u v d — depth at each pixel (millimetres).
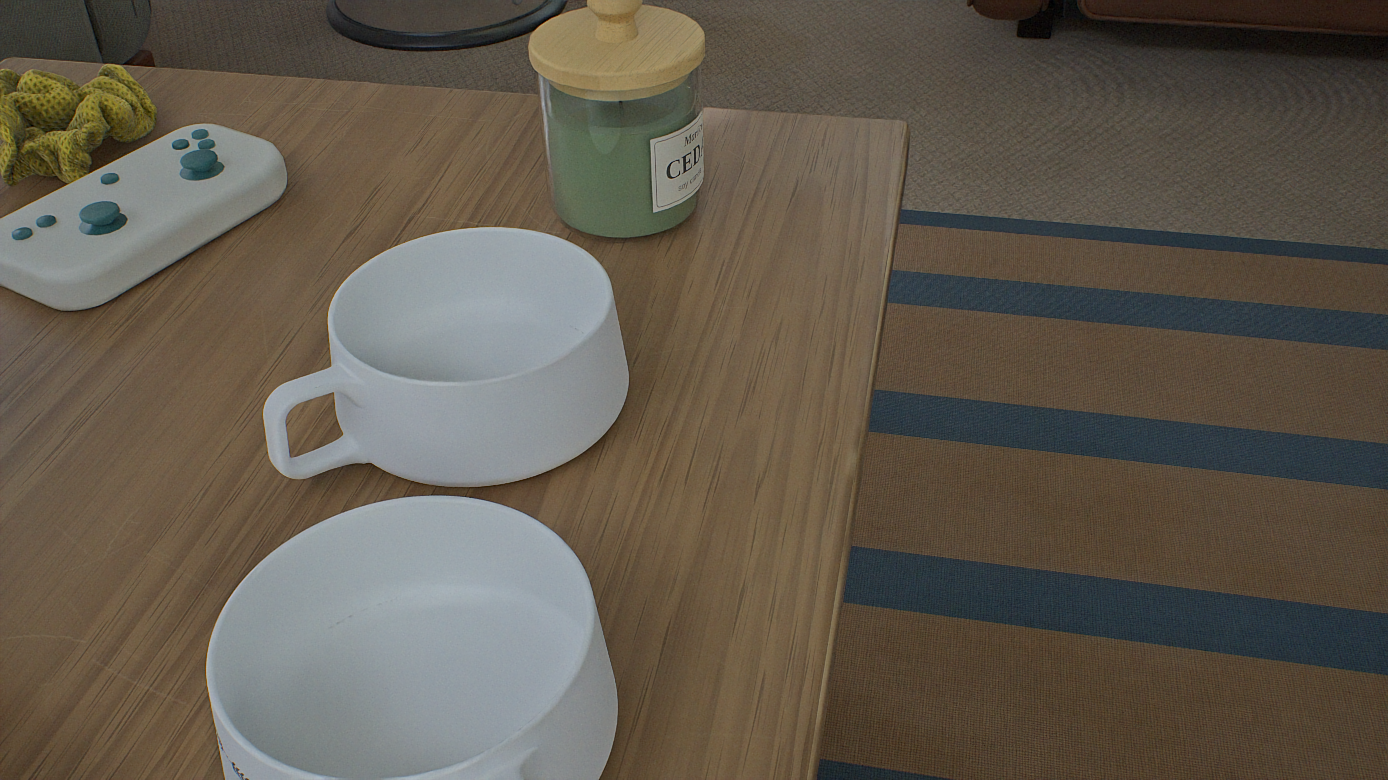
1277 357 1309
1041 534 1116
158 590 456
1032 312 1379
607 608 445
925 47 1940
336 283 610
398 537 426
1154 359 1310
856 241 631
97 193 637
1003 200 1577
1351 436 1210
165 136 685
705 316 583
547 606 432
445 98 766
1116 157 1658
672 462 504
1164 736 948
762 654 428
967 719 964
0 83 711
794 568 458
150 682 423
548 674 415
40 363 564
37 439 523
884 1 2085
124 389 548
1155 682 988
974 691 984
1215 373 1290
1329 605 1046
